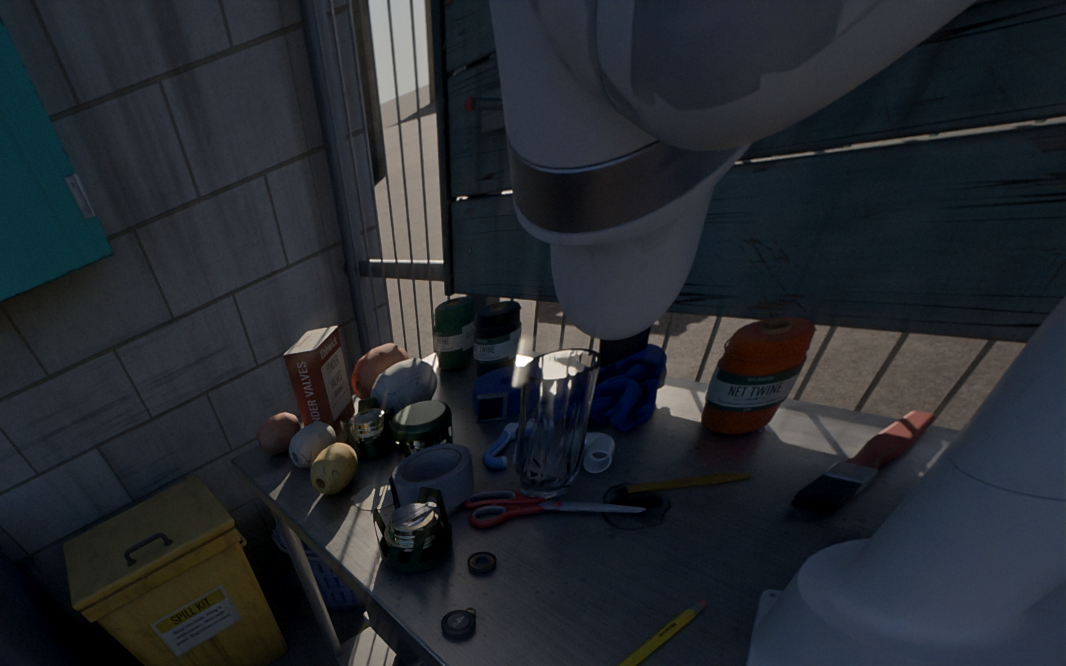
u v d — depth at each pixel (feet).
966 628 0.879
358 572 1.908
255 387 5.004
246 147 3.817
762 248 1.759
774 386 1.637
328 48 3.527
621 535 1.646
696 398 2.054
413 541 1.730
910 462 1.510
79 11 3.039
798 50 0.257
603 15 0.301
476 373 2.743
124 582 4.031
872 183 1.466
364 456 2.463
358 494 2.293
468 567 1.752
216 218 4.000
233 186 3.926
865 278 1.580
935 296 1.476
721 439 1.833
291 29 3.537
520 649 1.451
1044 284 1.306
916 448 1.541
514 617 1.539
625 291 0.548
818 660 1.039
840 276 1.627
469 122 2.474
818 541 1.412
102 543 4.530
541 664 1.396
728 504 1.605
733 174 1.721
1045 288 1.308
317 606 3.934
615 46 0.305
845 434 1.669
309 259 4.517
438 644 1.552
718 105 0.288
